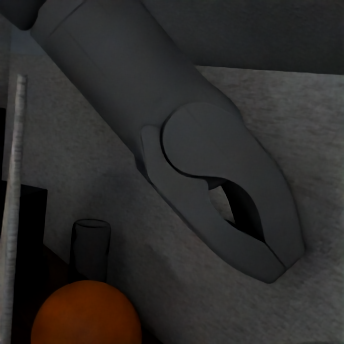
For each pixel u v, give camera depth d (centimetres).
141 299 61.6
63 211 79.7
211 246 34.0
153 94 33.5
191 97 34.2
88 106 72.8
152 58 33.6
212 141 33.4
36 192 65.1
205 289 52.0
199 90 34.2
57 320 48.9
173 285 56.4
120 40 33.0
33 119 89.8
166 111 34.0
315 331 40.9
